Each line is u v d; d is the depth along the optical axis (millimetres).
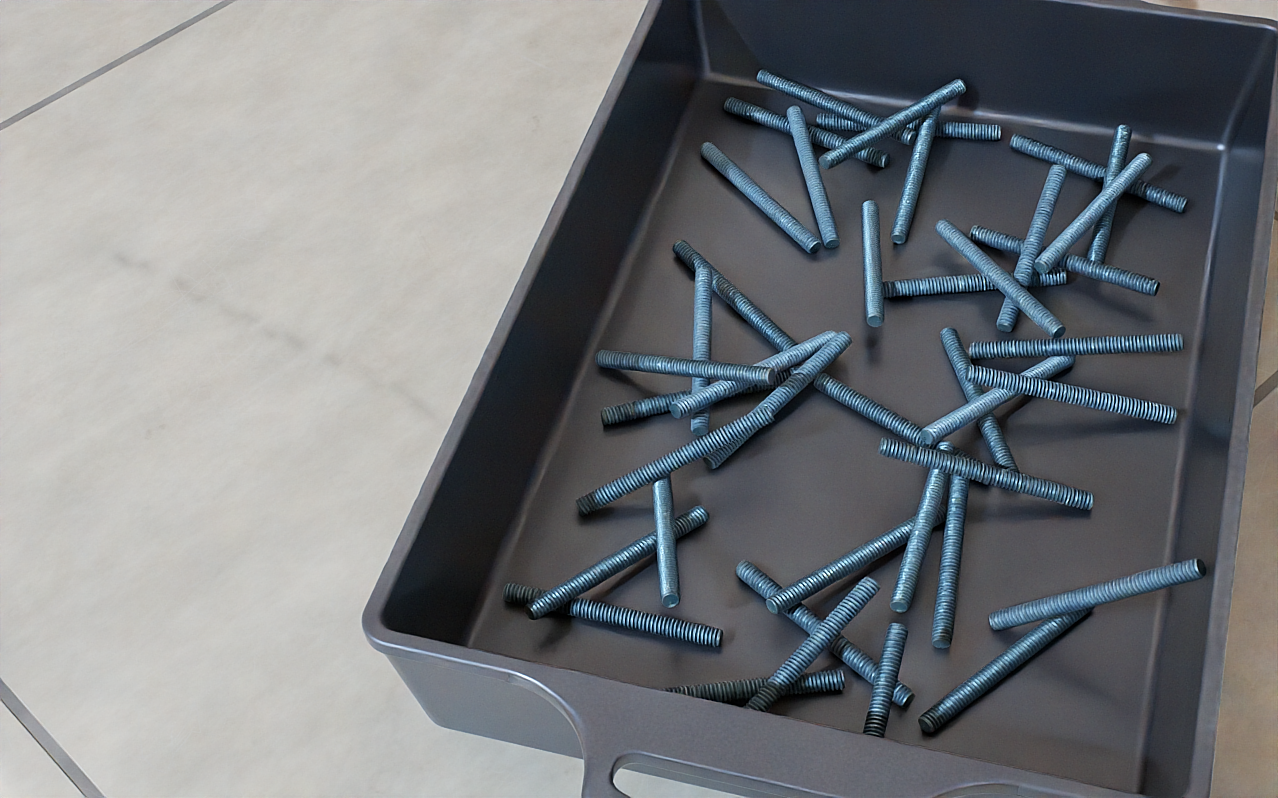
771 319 698
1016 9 732
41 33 848
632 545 622
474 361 698
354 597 630
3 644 626
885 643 570
